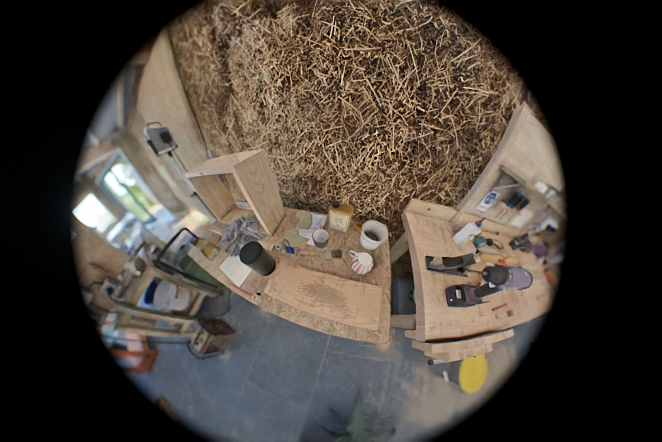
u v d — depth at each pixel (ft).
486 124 0.527
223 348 2.062
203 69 0.800
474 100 0.457
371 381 1.534
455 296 0.747
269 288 1.475
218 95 1.271
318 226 2.350
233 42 0.556
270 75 0.992
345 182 2.125
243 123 1.801
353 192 2.264
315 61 0.804
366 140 1.404
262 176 1.640
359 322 1.130
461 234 1.208
